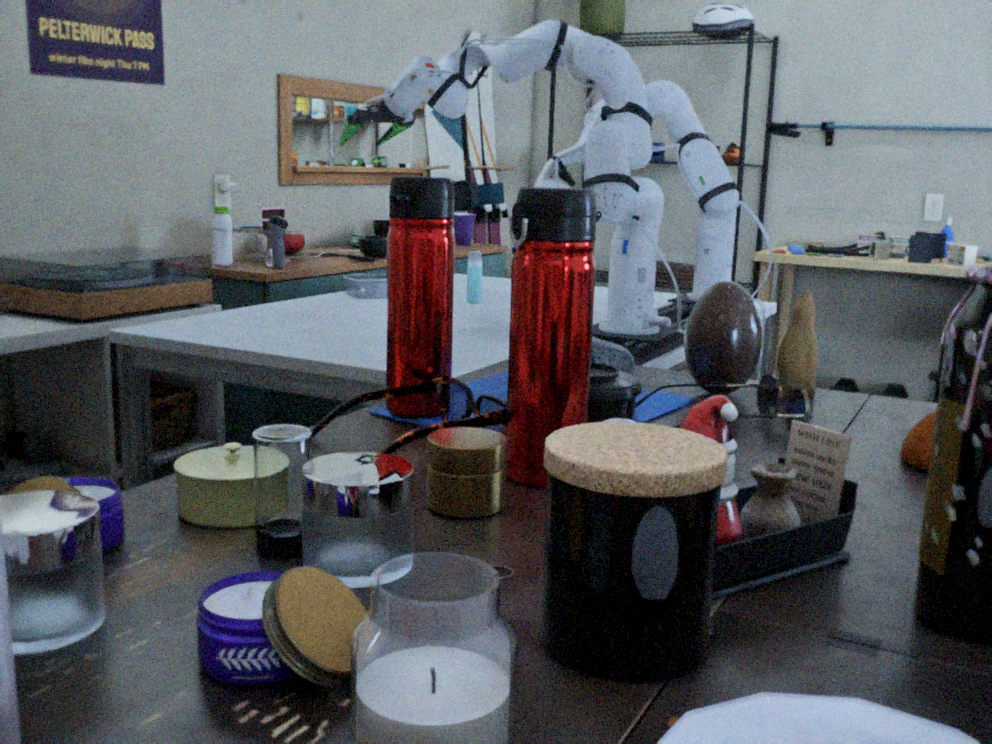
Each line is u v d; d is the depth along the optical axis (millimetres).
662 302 2861
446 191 960
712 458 501
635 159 1946
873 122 4164
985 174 3991
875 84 4135
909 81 4069
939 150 4059
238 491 688
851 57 4162
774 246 4454
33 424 2540
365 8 3668
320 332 2189
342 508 588
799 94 4290
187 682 489
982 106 3955
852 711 452
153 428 2578
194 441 2721
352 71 3650
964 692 502
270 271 2785
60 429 2489
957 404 546
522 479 804
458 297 2828
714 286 1129
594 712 474
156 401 2558
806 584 630
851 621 579
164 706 467
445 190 958
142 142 2856
